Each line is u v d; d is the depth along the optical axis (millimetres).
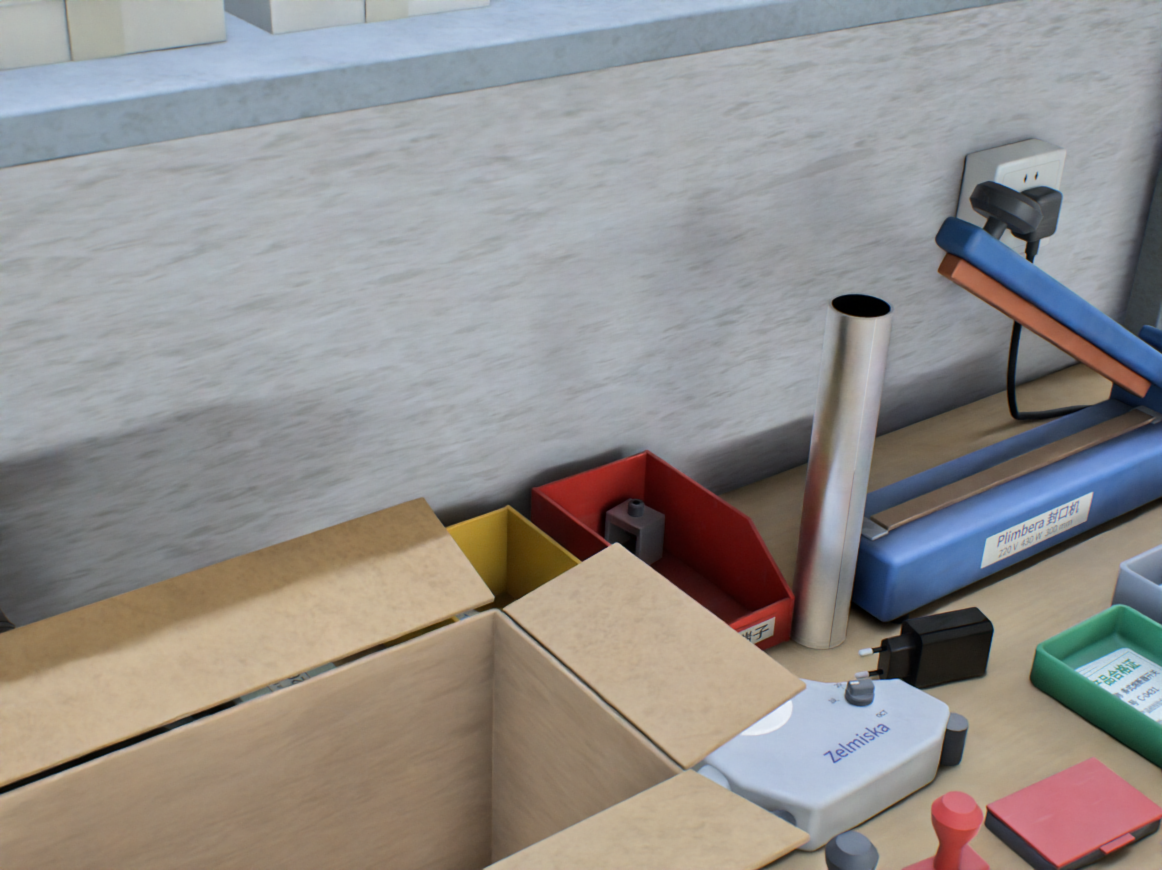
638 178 1042
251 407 934
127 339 865
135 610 697
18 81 551
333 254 923
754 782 872
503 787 793
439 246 967
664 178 1056
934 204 1243
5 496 861
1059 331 1095
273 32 619
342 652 706
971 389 1385
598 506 1123
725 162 1084
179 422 908
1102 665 1032
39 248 813
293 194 890
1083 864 870
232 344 907
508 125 960
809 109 1112
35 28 563
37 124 526
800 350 1219
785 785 870
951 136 1220
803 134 1119
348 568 742
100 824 658
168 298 870
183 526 940
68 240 820
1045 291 1047
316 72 581
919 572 1055
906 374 1317
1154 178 1419
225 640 696
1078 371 1446
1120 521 1209
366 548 753
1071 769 924
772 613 1030
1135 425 1213
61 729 646
